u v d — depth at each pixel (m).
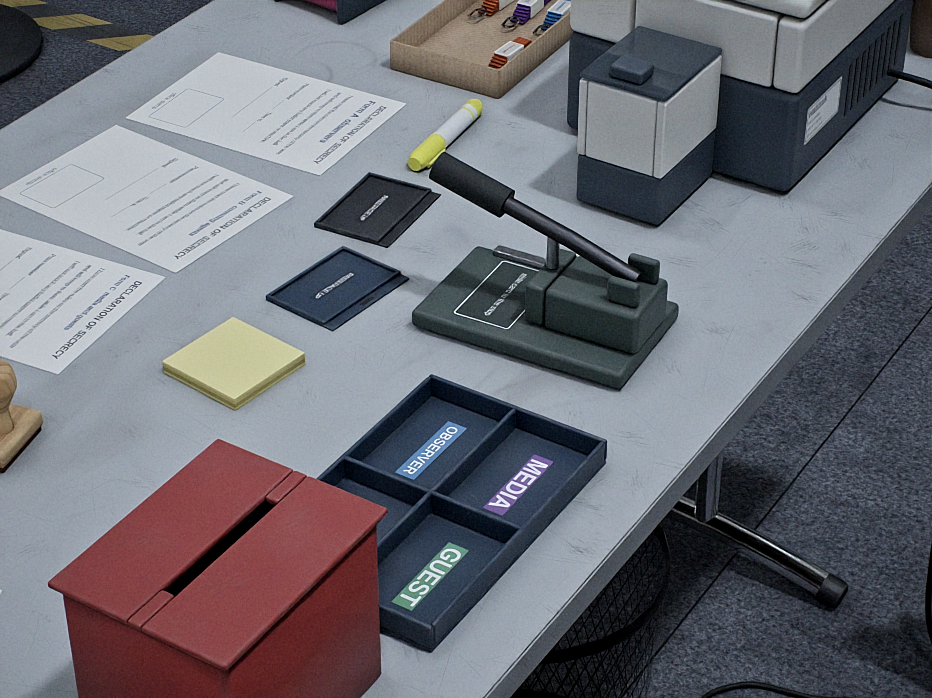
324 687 1.233
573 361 1.545
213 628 1.138
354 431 1.502
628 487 1.450
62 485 1.452
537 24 2.028
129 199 1.765
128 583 1.168
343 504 1.224
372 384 1.549
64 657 1.312
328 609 1.205
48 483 1.454
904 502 2.560
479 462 1.462
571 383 1.550
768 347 1.587
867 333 2.857
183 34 2.018
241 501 1.227
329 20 2.042
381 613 1.320
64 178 1.793
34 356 1.578
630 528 1.414
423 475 1.455
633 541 1.421
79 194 1.772
